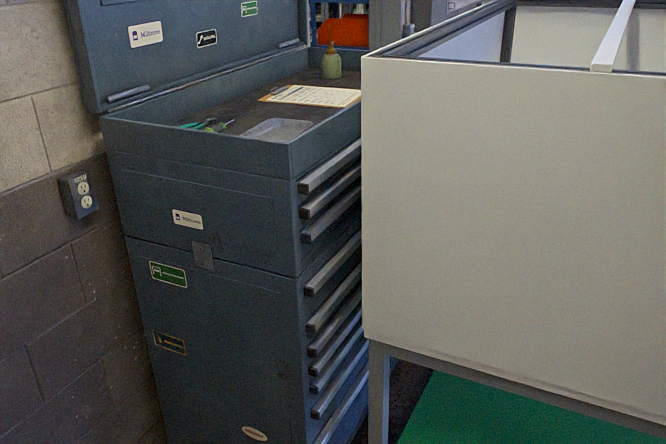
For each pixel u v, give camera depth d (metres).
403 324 1.475
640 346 1.203
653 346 1.190
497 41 2.385
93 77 1.396
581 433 1.892
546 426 1.923
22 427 1.496
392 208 1.345
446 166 1.237
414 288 1.411
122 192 1.519
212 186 1.361
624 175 1.077
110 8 1.444
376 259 1.428
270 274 1.396
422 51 1.443
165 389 1.824
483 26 2.124
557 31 2.381
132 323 1.798
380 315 1.498
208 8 1.777
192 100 1.732
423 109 1.208
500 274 1.285
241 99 1.895
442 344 1.443
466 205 1.254
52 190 1.447
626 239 1.125
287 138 1.470
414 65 1.177
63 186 1.453
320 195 1.386
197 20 1.743
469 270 1.318
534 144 1.131
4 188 1.328
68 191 1.452
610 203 1.110
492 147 1.173
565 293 1.231
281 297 1.411
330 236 1.501
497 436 1.891
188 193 1.406
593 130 1.070
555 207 1.164
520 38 2.458
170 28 1.648
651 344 1.190
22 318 1.436
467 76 1.137
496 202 1.218
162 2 1.598
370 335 1.552
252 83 1.998
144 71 1.593
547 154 1.127
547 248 1.208
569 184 1.132
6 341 1.407
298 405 1.555
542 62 2.457
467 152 1.202
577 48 2.372
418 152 1.254
